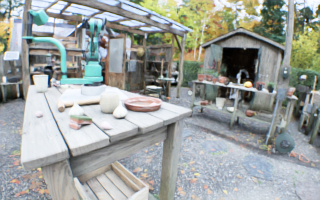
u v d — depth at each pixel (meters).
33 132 0.295
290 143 1.596
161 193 0.718
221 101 2.807
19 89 3.262
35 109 0.452
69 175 0.286
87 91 0.705
